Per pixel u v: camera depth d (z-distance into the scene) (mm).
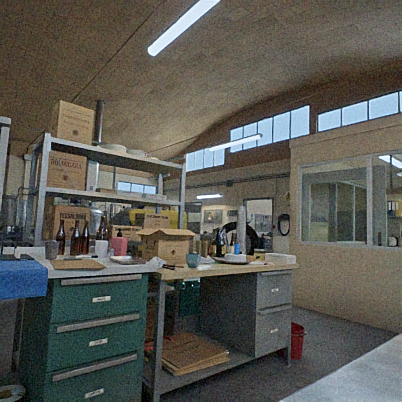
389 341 590
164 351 2052
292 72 7287
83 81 7943
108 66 7408
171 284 2932
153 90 8529
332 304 3960
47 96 8373
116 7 5495
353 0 4393
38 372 1345
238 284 2291
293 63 6838
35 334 1466
